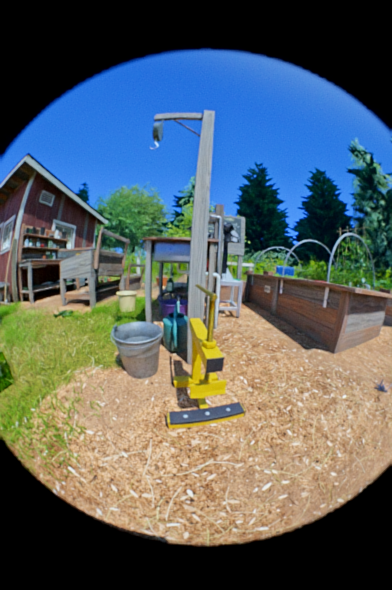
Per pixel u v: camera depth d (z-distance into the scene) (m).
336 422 0.345
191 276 0.816
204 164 0.692
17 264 1.371
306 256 9.804
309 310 1.380
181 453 0.330
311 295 1.358
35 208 1.480
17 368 0.330
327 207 8.905
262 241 12.722
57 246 2.574
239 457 0.314
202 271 0.817
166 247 1.230
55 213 2.266
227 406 0.526
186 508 0.105
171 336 1.030
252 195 11.153
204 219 0.764
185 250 1.252
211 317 0.452
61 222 2.613
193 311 0.853
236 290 2.948
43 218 1.873
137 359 0.671
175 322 0.978
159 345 0.773
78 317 1.427
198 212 0.753
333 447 0.226
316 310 1.272
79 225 3.499
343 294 0.903
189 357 0.905
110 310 1.807
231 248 3.234
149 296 1.255
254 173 12.243
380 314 1.001
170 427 0.436
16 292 1.325
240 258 3.314
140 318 1.606
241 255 3.304
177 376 0.727
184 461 0.297
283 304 1.895
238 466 0.276
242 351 1.107
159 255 1.236
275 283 2.050
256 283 2.803
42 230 1.859
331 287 0.999
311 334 1.314
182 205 14.872
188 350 0.895
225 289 2.922
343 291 0.903
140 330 0.900
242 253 3.279
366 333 0.994
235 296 2.969
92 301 1.854
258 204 11.436
